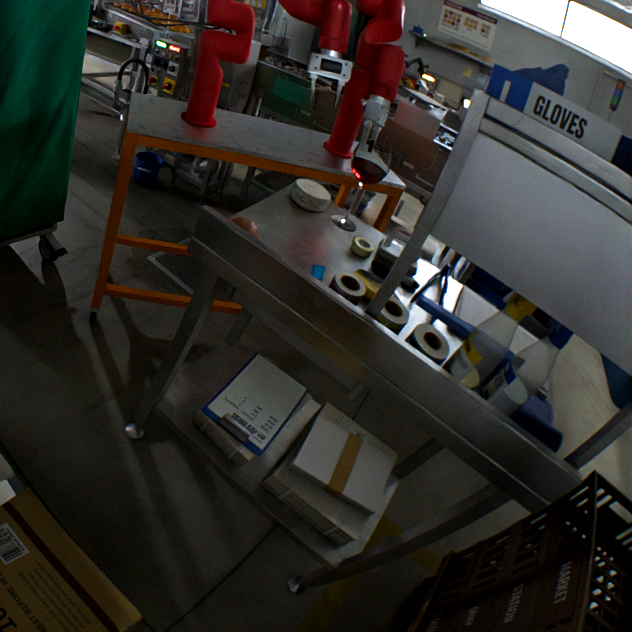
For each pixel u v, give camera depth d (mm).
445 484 783
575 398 853
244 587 651
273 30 5296
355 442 777
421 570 528
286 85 2038
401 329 515
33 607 359
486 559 328
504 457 263
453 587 369
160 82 2451
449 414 359
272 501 731
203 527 848
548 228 275
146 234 2212
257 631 517
